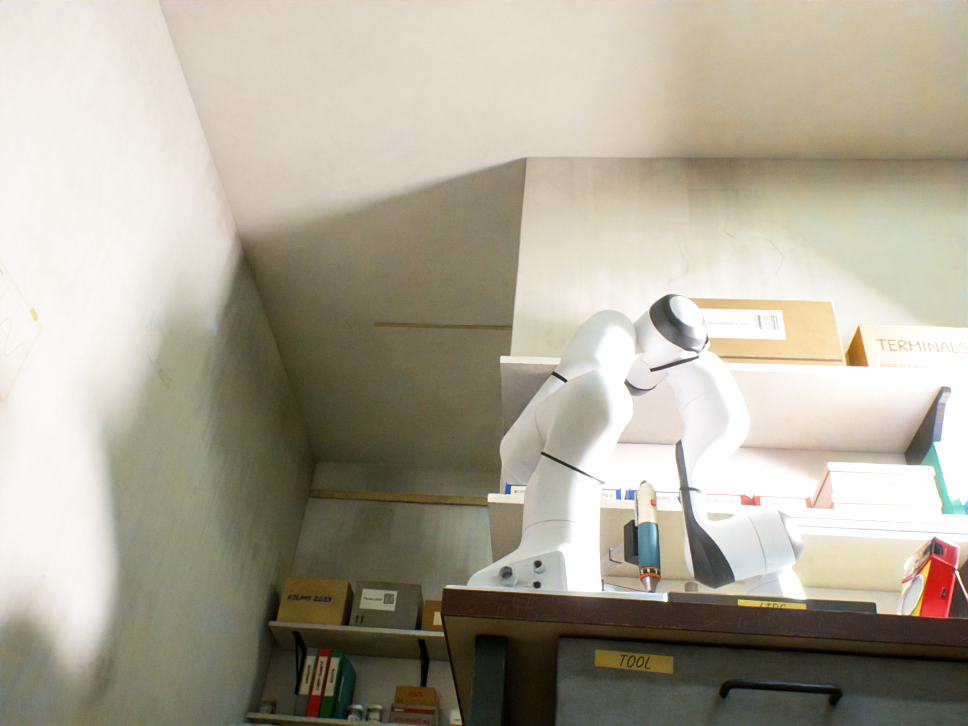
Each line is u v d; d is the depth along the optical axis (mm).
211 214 2919
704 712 1007
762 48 2448
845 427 1981
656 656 1050
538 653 1135
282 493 3758
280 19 2513
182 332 2727
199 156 2811
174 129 2628
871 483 1745
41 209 1979
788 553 1409
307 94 2695
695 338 1554
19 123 1890
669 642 1073
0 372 1847
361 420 3978
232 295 3125
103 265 2250
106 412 2288
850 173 2651
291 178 2950
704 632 1043
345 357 3646
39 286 1980
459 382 3704
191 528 2840
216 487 3035
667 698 1019
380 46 2549
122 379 2366
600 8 2402
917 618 1030
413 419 3936
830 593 1844
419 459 4178
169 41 2577
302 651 3667
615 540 1773
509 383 1969
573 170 2738
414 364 3640
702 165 2716
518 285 2448
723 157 2732
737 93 2560
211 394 2967
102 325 2255
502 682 1064
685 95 2581
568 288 2429
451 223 3038
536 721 1333
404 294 3328
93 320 2211
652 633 1058
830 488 1762
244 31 2552
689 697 1018
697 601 1105
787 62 2473
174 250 2653
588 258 2496
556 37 2478
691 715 1006
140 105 2417
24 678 1971
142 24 2413
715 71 2514
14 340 1893
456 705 3512
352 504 4112
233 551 3213
